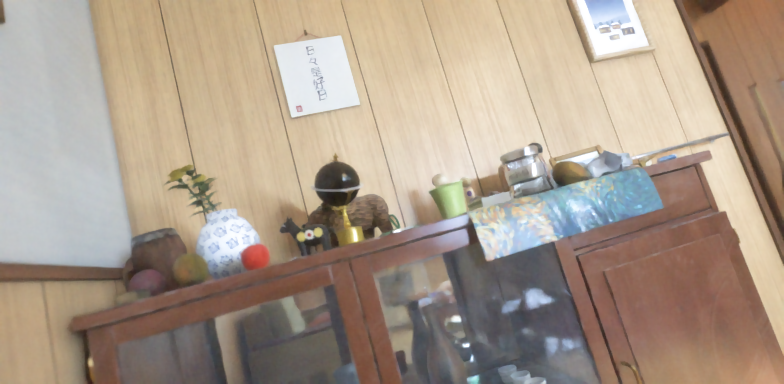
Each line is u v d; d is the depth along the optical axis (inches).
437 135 61.87
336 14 62.88
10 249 29.66
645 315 41.17
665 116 69.70
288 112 58.62
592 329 40.10
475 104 63.97
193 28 58.62
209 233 41.99
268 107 58.26
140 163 53.89
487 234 38.94
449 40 65.38
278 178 56.58
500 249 38.73
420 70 63.48
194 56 57.86
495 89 65.09
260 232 54.79
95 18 56.53
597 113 67.49
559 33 69.27
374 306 36.99
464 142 62.40
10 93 34.17
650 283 41.95
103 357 32.66
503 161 45.75
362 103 60.80
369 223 49.95
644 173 43.60
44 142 37.42
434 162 60.95
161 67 56.77
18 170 32.75
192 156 55.28
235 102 57.59
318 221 47.63
